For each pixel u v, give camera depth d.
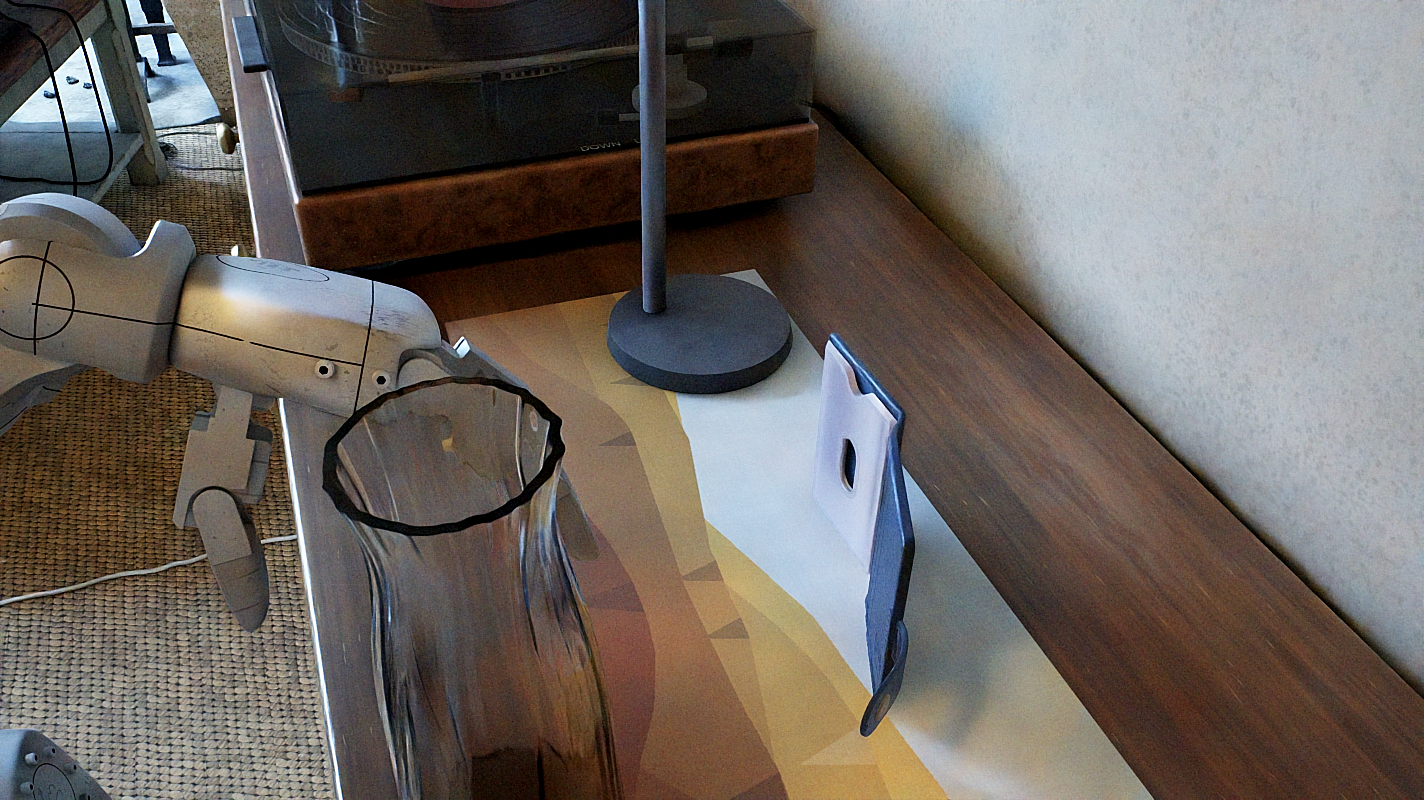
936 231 0.865
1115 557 0.607
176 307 0.394
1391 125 0.524
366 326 0.396
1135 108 0.678
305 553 0.594
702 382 0.692
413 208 0.758
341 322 0.393
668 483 0.637
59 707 1.493
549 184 0.784
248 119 0.981
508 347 0.731
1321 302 0.580
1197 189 0.644
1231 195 0.622
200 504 0.421
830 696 0.529
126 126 2.481
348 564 0.589
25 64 1.961
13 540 1.719
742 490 0.634
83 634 1.586
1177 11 0.632
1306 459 0.609
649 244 0.706
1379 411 0.560
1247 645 0.563
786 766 0.499
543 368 0.715
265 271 0.407
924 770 0.500
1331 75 0.548
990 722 0.520
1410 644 0.570
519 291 0.787
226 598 0.433
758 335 0.720
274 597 1.647
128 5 3.343
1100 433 0.686
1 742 0.619
